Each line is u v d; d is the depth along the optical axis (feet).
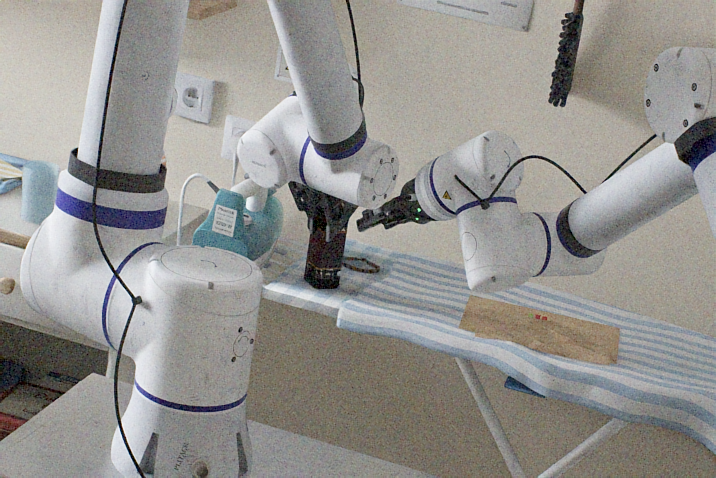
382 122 10.514
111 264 7.241
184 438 7.301
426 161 10.489
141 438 7.352
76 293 7.476
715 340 9.872
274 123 8.469
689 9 9.766
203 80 10.776
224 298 7.142
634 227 8.237
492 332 9.402
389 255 10.404
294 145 8.389
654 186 7.914
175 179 11.052
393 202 9.044
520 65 10.155
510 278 8.431
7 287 9.941
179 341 7.183
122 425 7.490
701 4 9.738
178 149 10.991
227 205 9.543
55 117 11.210
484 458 10.870
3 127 11.349
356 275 9.960
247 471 7.538
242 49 10.680
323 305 9.451
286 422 11.247
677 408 9.007
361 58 10.452
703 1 9.730
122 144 7.405
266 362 11.181
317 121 8.003
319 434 11.193
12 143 11.359
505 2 10.077
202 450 7.324
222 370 7.261
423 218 8.907
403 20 10.309
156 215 7.548
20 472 7.272
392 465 7.941
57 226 7.534
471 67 10.251
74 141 11.211
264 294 9.539
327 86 7.836
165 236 10.347
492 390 10.735
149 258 7.370
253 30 10.625
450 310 9.658
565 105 10.131
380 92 10.469
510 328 9.521
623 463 10.586
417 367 10.855
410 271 10.174
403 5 10.285
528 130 10.239
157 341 7.236
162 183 7.588
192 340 7.174
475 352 9.202
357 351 10.957
